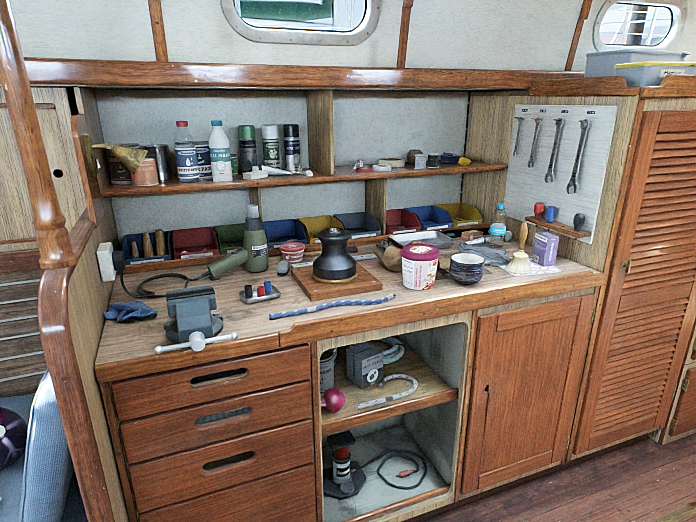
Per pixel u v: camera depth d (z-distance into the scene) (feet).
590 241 4.912
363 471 5.483
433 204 6.904
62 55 3.761
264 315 3.903
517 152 5.658
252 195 5.598
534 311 4.596
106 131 5.032
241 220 5.897
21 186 4.182
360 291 4.322
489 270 4.910
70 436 2.693
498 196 6.233
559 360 5.019
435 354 5.174
